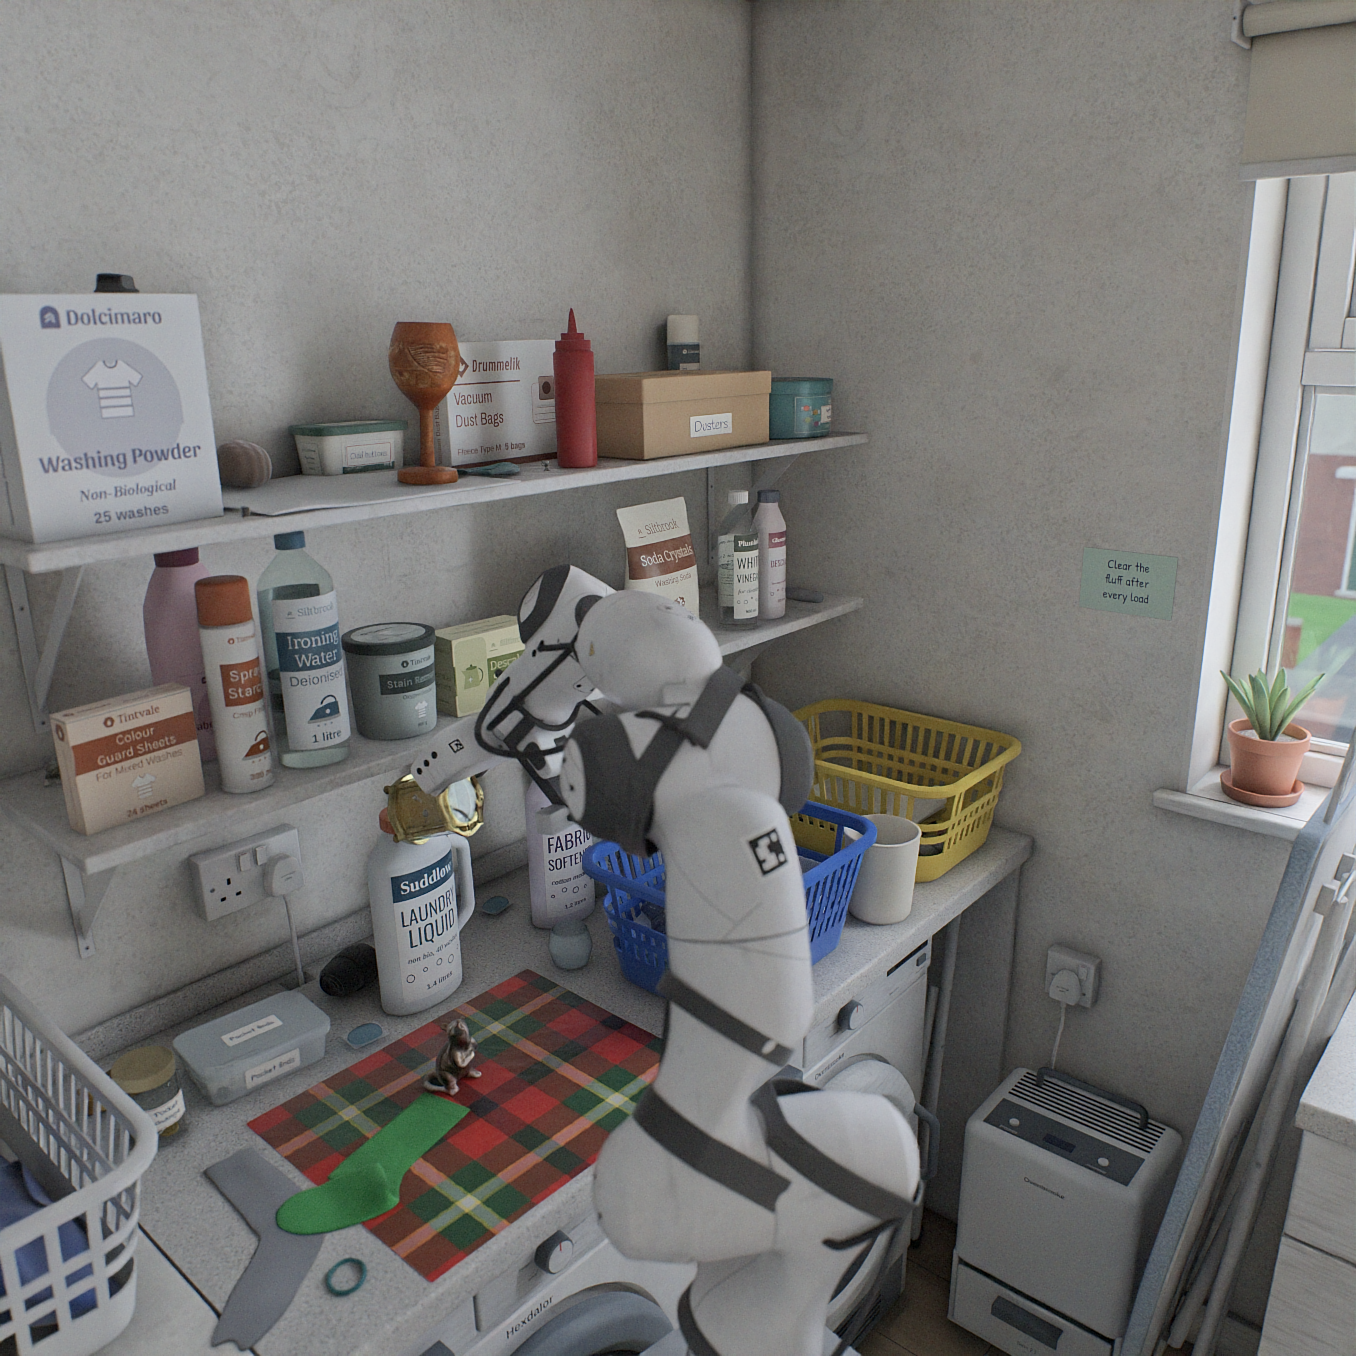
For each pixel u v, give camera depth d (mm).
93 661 1346
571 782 912
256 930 1583
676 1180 814
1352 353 1651
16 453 1020
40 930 1354
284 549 1249
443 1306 1078
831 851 1943
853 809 1871
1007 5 1708
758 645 2167
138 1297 1063
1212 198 1585
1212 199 1586
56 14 1185
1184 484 1704
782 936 838
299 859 1581
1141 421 1725
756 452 1758
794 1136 829
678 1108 831
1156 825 1858
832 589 2182
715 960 831
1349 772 1282
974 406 1901
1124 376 1726
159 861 1455
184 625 1276
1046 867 2012
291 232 1435
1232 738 1766
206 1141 1278
